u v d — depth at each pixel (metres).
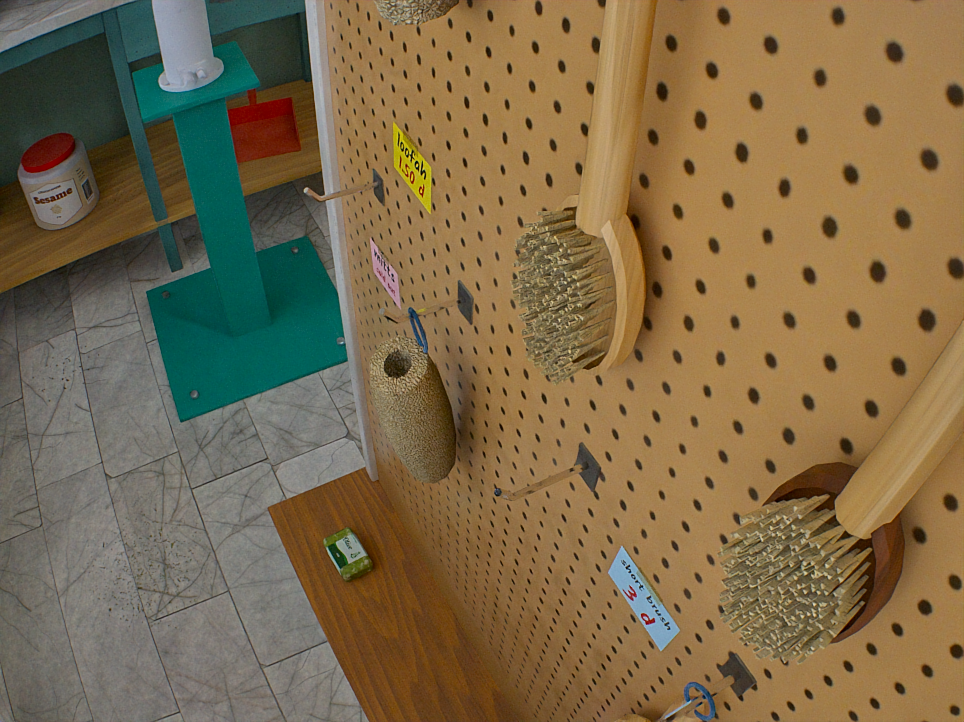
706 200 0.310
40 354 1.671
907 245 0.221
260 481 1.485
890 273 0.232
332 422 1.584
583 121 0.369
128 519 1.408
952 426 0.193
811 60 0.224
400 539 1.287
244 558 1.376
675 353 0.377
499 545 0.802
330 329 1.731
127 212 1.741
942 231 0.204
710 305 0.336
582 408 0.499
